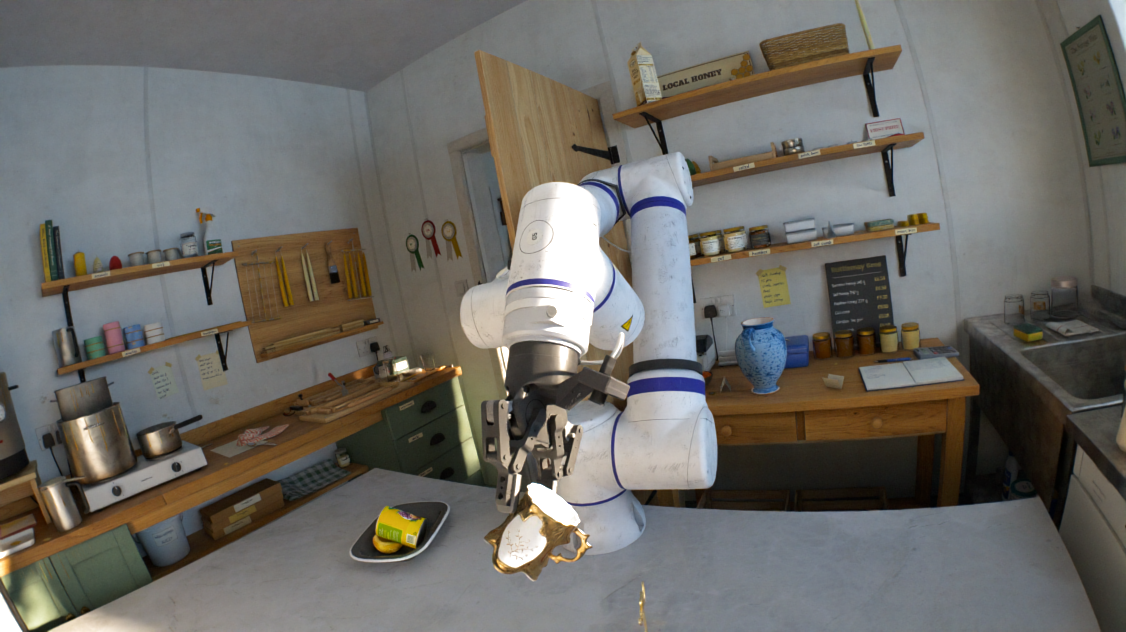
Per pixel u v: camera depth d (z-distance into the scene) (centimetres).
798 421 135.8
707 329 195.6
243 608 80.6
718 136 177.8
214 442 165.9
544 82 158.3
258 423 188.7
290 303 212.5
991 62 119.0
